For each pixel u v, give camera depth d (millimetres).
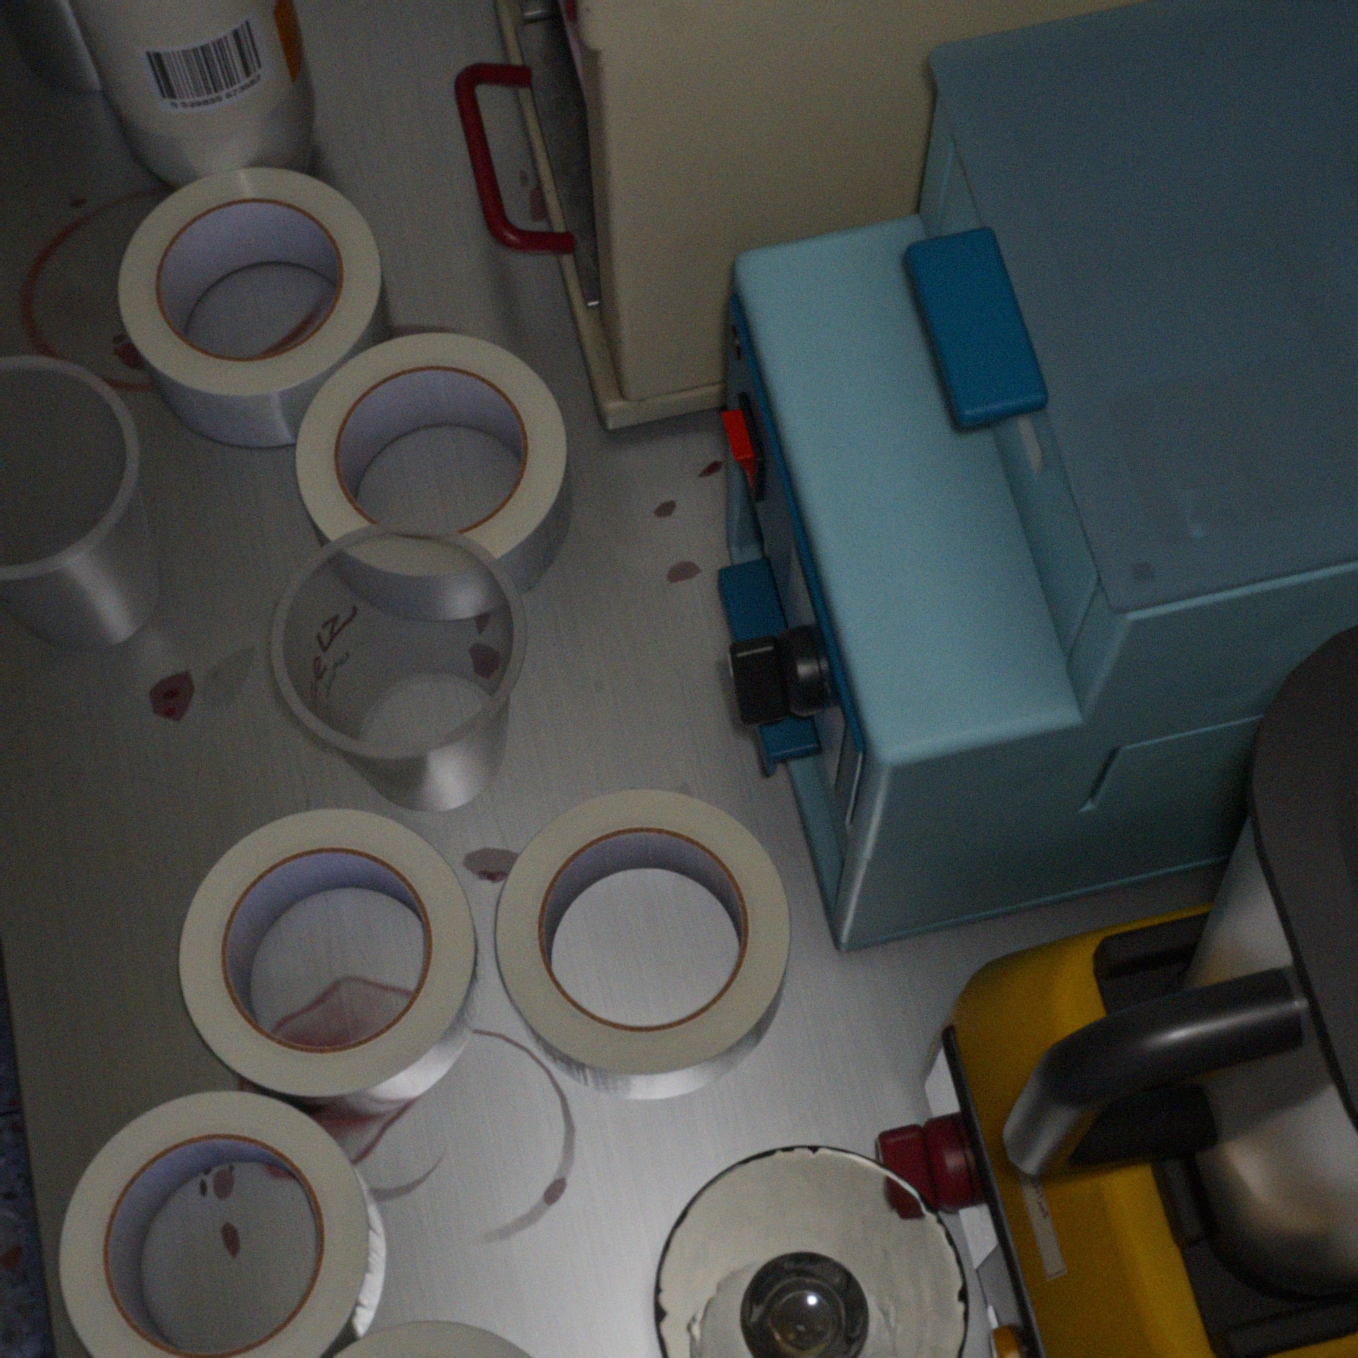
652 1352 869
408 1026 866
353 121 1073
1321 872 489
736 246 884
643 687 968
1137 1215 709
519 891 886
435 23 1093
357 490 1003
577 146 1024
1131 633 642
